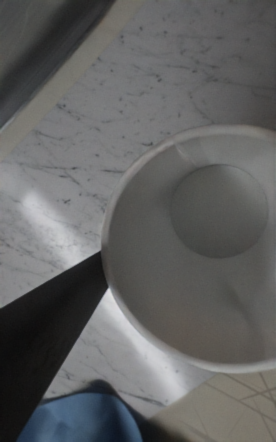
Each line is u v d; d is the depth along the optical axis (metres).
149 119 0.225
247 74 0.208
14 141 0.252
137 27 0.218
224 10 0.206
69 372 0.270
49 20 0.215
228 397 0.245
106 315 0.255
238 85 0.209
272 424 0.240
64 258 0.256
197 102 0.216
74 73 0.233
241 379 0.240
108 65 0.226
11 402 0.078
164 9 0.213
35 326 0.089
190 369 0.246
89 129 0.235
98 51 0.227
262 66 0.205
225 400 0.245
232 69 0.209
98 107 0.231
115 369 0.260
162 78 0.219
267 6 0.200
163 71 0.218
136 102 0.225
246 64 0.207
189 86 0.216
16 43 0.211
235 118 0.213
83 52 0.230
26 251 0.262
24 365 0.082
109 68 0.226
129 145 0.231
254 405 0.241
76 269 0.125
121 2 0.220
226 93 0.212
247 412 0.243
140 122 0.226
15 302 0.100
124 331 0.254
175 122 0.221
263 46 0.204
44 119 0.242
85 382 0.268
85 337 0.262
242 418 0.245
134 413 0.262
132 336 0.253
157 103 0.222
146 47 0.218
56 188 0.248
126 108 0.227
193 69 0.214
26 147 0.248
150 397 0.257
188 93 0.217
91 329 0.260
